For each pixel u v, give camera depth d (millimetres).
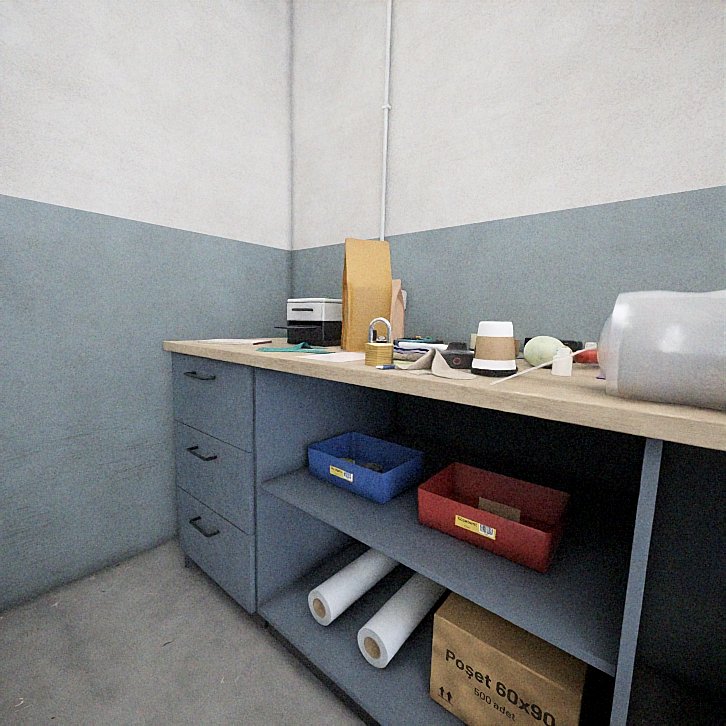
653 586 1071
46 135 1199
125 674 1028
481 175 1296
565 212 1139
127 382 1449
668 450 981
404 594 1075
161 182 1470
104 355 1382
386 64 1482
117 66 1323
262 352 1020
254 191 1783
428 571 735
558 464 1196
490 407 565
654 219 1004
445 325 1432
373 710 848
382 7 1500
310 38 1770
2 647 1100
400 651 1001
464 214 1347
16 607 1249
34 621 1195
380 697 878
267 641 1144
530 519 927
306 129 1836
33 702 949
